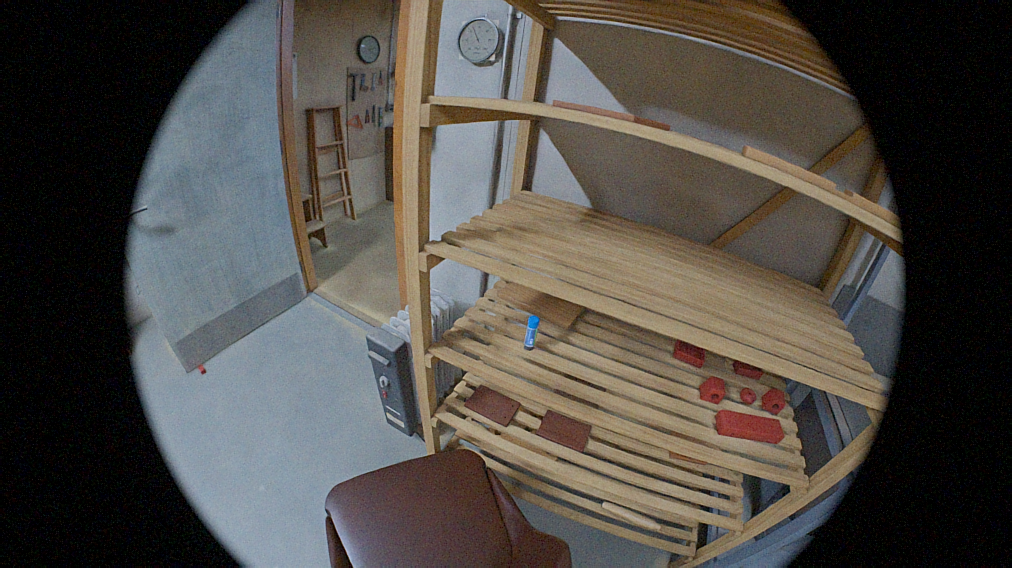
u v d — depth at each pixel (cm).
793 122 60.5
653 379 76.7
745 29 43.2
